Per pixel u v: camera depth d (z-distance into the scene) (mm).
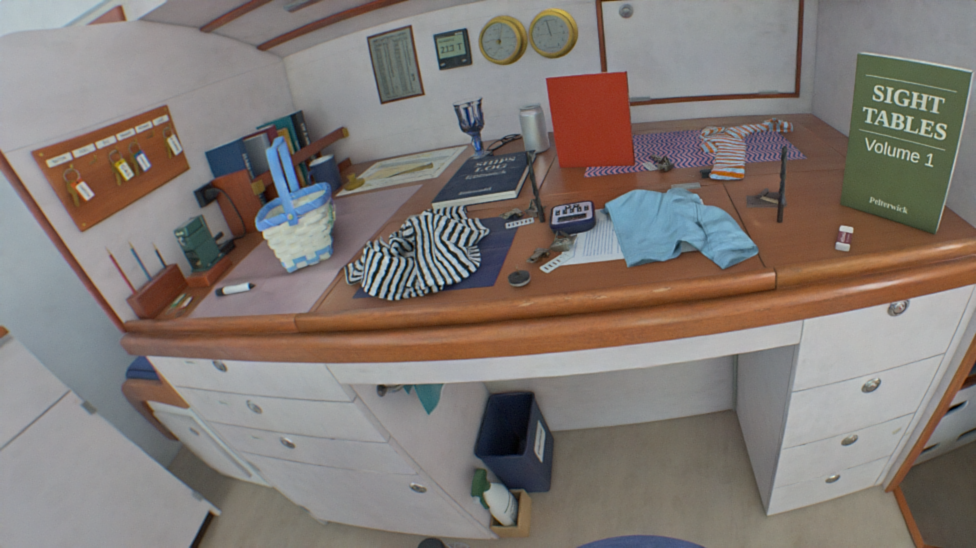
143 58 300
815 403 689
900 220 657
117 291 266
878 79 581
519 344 448
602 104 811
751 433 1052
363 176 914
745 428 1139
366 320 413
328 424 497
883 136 616
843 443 796
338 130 932
